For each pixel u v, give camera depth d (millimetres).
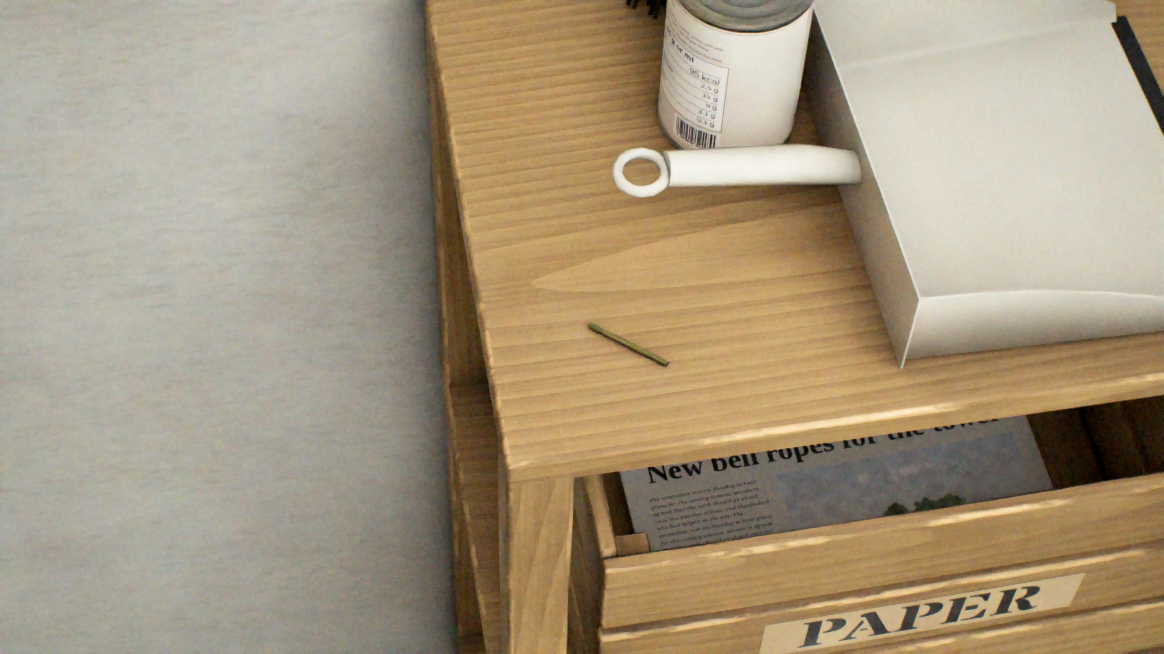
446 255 1377
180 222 1358
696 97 1071
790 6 1030
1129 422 1403
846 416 1022
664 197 1096
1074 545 1223
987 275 1071
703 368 1036
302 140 1312
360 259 1426
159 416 1543
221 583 1772
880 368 1039
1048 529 1197
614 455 1009
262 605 1817
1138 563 1262
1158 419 1343
